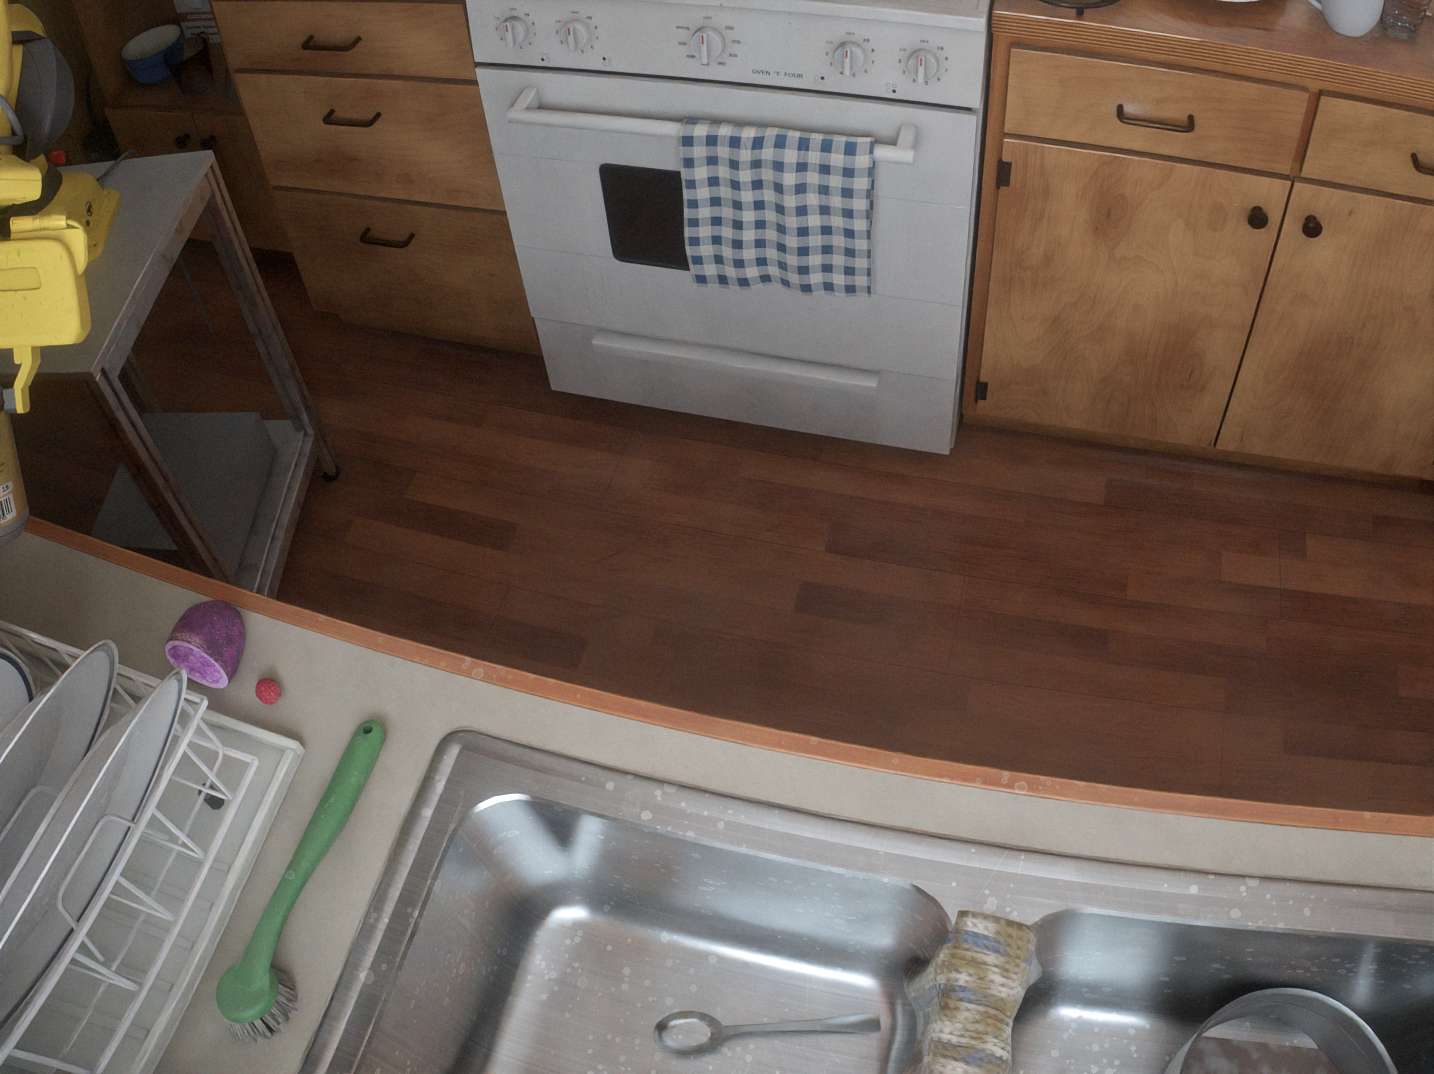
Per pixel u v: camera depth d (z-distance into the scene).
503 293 2.129
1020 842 0.727
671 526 2.053
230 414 1.918
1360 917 0.661
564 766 0.770
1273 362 1.817
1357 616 1.854
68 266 0.698
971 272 1.891
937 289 1.810
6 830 0.615
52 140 0.800
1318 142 1.528
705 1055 0.775
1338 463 1.934
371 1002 0.639
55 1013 0.623
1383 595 1.881
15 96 0.751
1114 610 1.899
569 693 0.817
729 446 2.184
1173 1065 0.719
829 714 1.781
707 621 1.910
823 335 1.934
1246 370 1.842
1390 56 1.444
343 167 2.002
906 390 1.986
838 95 1.635
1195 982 0.740
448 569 1.987
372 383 2.319
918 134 1.624
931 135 1.620
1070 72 1.559
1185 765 1.683
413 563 1.996
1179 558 1.968
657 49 1.636
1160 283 1.767
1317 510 2.025
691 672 1.840
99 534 1.720
